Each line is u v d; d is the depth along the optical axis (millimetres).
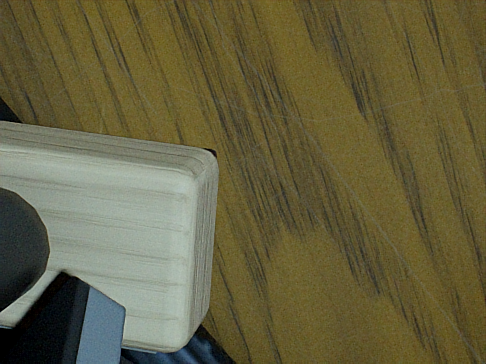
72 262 166
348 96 315
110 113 327
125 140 173
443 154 320
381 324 349
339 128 320
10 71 325
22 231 161
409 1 300
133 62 319
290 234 338
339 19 305
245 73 316
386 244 335
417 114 315
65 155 165
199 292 171
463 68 307
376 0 301
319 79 314
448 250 334
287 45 311
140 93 323
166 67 318
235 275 347
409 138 319
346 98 316
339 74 312
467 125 314
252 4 306
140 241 163
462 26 302
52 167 164
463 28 302
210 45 314
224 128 325
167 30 313
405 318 347
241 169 330
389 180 326
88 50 319
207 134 326
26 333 148
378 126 318
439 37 304
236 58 314
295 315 351
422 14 301
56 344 133
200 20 310
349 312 348
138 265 164
